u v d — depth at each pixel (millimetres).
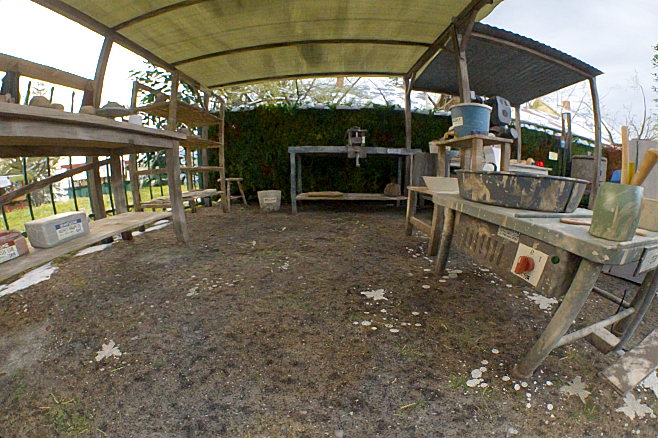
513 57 1452
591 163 2119
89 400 219
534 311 601
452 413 291
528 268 376
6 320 316
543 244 353
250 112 2777
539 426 195
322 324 641
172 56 1504
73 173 906
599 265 247
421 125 2874
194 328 571
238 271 1004
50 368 249
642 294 315
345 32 1506
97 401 226
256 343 538
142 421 222
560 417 195
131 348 429
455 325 599
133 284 782
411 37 1562
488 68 1787
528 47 1204
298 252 1277
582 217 432
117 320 532
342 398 362
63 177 838
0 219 1860
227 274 966
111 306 598
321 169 3093
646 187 539
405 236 1594
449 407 308
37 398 148
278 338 567
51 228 560
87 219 816
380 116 2861
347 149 2151
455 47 1274
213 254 1206
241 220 2100
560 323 294
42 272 702
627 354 206
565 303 294
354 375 432
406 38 1591
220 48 1569
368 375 430
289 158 2973
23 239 450
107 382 290
